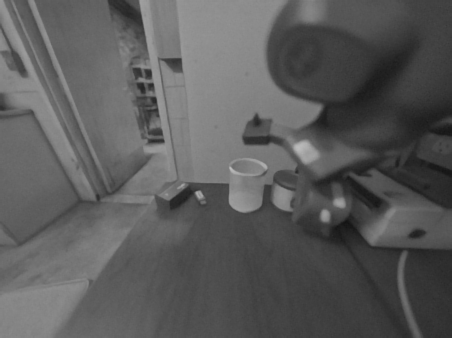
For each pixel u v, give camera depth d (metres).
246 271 0.227
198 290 0.205
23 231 1.081
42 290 0.439
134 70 5.011
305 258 0.243
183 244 0.268
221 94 0.371
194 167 0.474
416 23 0.089
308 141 0.172
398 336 0.163
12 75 0.999
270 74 0.161
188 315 0.182
